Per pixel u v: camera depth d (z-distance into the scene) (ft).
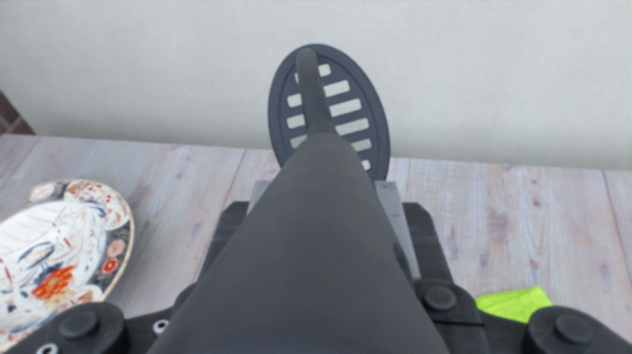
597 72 2.316
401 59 2.470
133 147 2.733
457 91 2.557
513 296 1.841
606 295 1.833
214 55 2.684
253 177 2.465
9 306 2.067
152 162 2.631
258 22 2.463
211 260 0.299
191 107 3.042
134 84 2.981
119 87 3.027
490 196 2.206
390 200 0.337
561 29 2.184
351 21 2.357
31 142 2.875
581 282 1.879
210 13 2.477
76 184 2.313
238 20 2.477
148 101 3.075
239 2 2.395
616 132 2.565
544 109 2.540
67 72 3.012
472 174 2.304
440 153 2.935
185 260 2.174
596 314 1.789
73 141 2.833
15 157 2.800
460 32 2.291
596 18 2.115
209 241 2.228
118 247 2.031
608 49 2.215
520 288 1.893
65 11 2.646
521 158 2.840
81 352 0.216
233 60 2.685
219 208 2.354
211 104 2.987
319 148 0.276
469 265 1.986
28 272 2.183
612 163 2.736
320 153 0.251
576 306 1.818
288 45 2.537
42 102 3.285
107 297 2.094
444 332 0.225
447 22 2.264
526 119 2.613
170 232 2.291
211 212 2.343
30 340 0.222
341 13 2.334
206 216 2.330
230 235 0.323
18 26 2.796
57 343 0.220
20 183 2.646
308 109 0.546
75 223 2.278
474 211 2.161
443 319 0.233
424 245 0.312
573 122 2.569
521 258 1.979
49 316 1.854
